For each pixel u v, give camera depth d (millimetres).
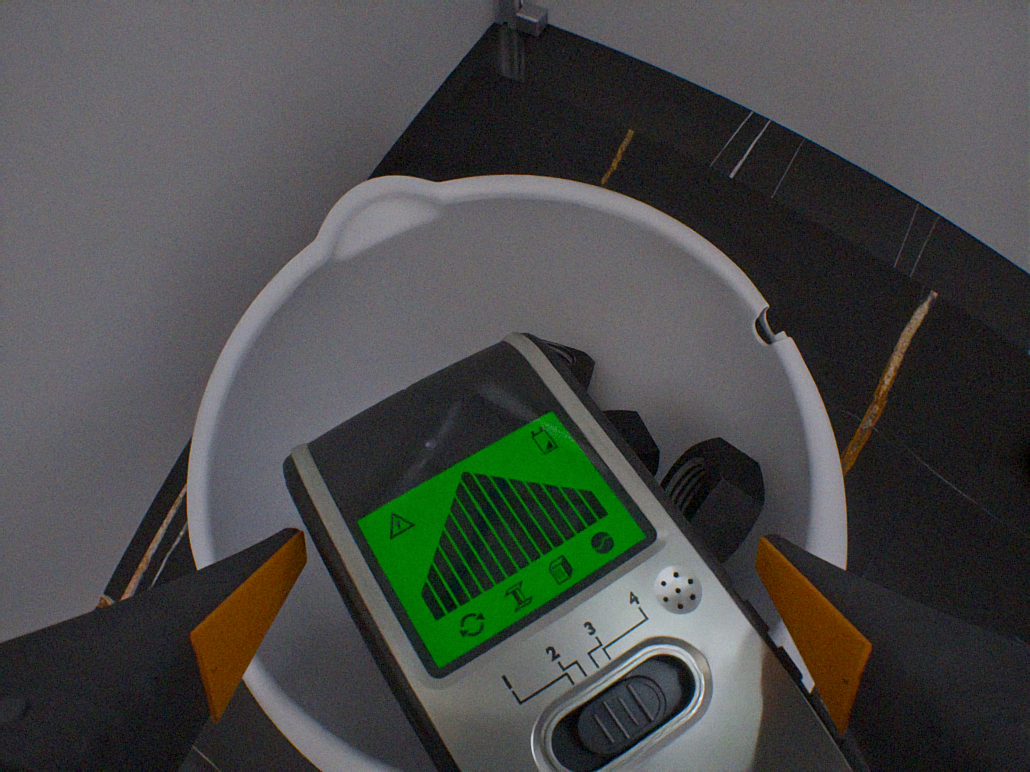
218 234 311
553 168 419
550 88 440
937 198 392
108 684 66
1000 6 250
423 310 327
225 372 252
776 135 424
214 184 288
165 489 369
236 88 266
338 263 278
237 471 262
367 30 330
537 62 447
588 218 278
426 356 342
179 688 77
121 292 265
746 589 248
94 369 270
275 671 219
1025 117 292
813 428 229
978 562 336
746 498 235
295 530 129
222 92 259
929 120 340
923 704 64
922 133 353
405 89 403
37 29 161
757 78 399
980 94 300
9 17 150
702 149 422
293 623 256
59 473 274
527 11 441
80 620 79
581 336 336
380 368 331
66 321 240
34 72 168
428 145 428
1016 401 363
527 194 273
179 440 366
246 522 261
